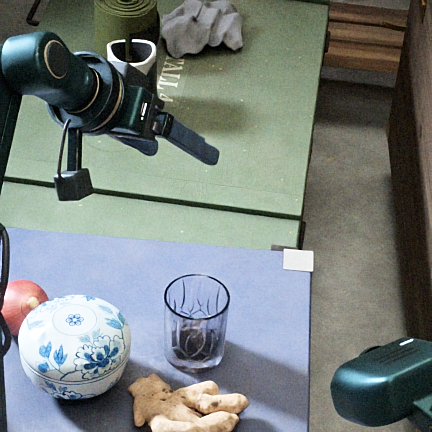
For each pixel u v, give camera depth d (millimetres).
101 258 1696
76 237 1722
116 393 1521
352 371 932
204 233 1906
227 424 1471
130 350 1497
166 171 2008
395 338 2518
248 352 1593
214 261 1713
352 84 3174
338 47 2991
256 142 2088
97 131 1084
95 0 2141
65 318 1465
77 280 1660
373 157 2956
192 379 1550
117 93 1066
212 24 2296
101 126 1081
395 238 2747
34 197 1930
